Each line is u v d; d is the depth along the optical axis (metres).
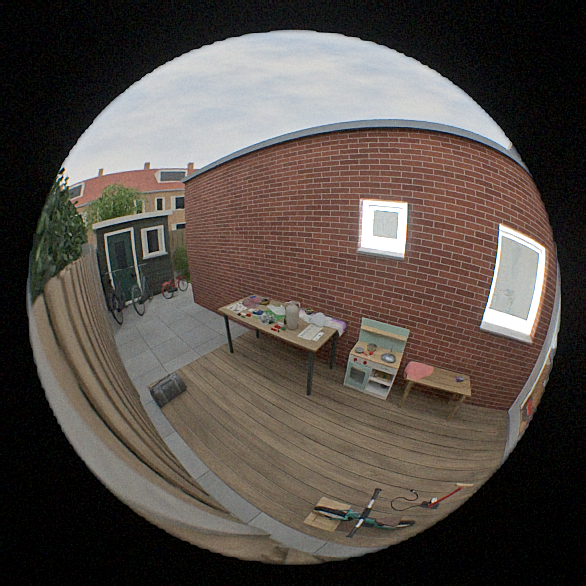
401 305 1.926
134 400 1.053
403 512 0.675
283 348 3.046
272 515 0.845
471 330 1.490
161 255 5.025
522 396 0.901
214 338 3.263
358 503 0.907
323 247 2.271
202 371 2.458
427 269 1.661
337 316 2.437
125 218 3.701
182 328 3.511
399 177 1.528
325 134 1.758
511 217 0.907
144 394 1.886
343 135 1.657
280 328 2.191
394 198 1.637
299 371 2.560
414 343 1.934
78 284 0.464
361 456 1.368
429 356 1.852
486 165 0.890
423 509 0.604
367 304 2.160
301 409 1.967
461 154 1.032
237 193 2.791
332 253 2.229
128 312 4.029
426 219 1.520
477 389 1.499
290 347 3.072
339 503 0.935
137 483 0.111
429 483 0.874
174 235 6.512
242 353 2.899
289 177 2.216
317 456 1.418
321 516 0.827
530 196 0.562
